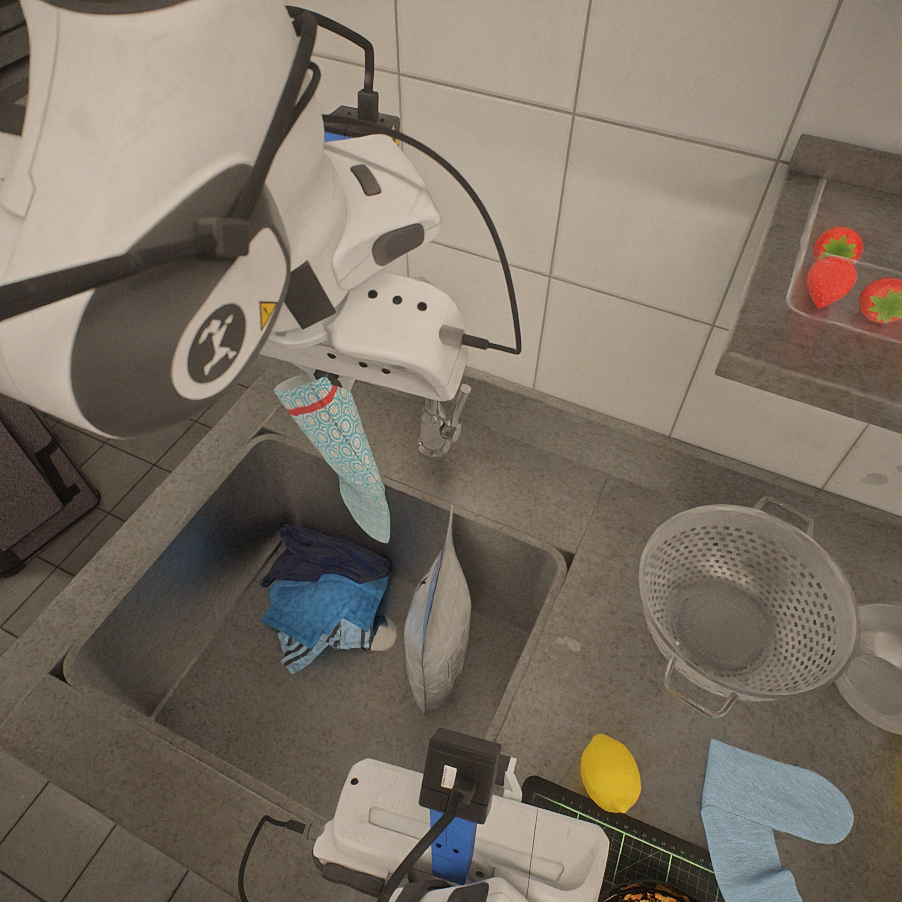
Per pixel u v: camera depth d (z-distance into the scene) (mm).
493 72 712
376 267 374
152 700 1060
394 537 1136
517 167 776
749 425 887
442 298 408
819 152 619
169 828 748
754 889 702
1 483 1684
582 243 808
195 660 1125
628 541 975
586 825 514
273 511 1205
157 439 2248
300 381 555
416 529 1085
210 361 260
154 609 988
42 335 222
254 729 1059
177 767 786
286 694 1093
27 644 875
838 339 499
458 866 451
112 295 221
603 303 854
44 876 1493
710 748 796
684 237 747
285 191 284
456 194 837
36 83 218
